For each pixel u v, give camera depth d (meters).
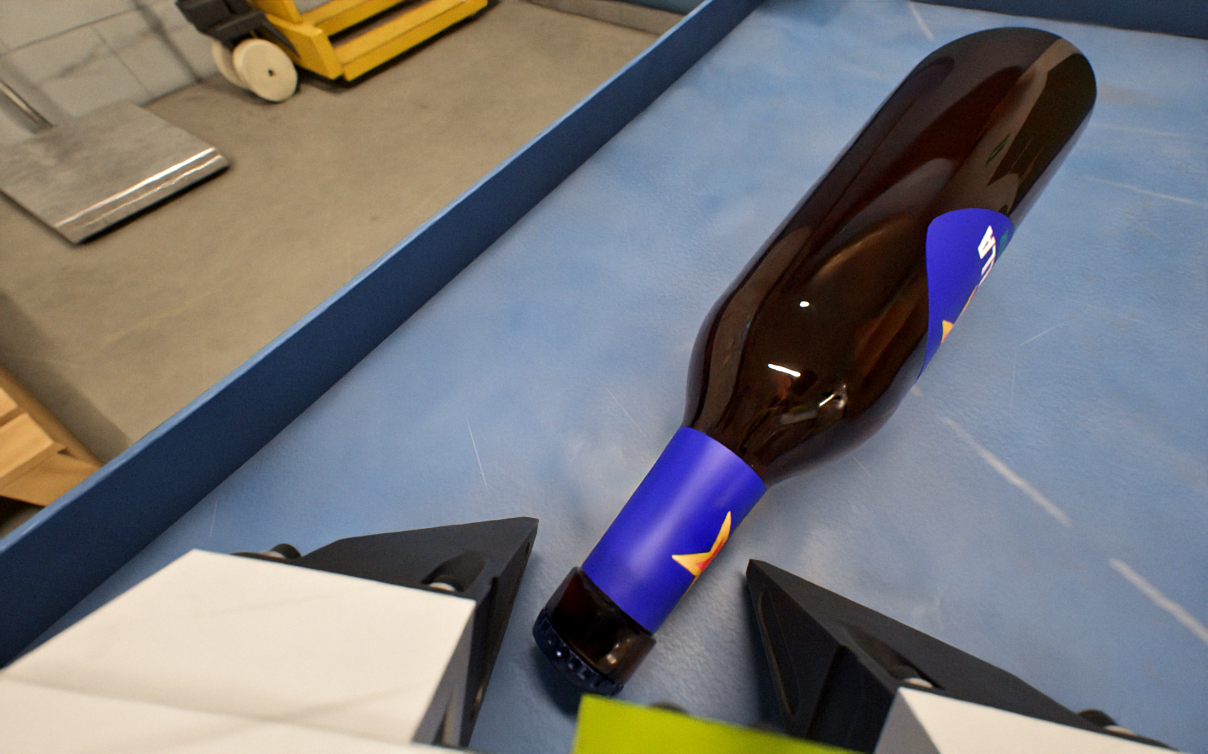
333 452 0.163
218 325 1.155
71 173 1.385
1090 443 0.154
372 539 0.089
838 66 0.295
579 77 1.768
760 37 0.322
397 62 1.891
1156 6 0.289
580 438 0.162
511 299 0.199
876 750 0.067
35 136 1.496
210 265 1.275
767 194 0.230
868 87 0.280
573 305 0.196
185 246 1.321
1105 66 0.276
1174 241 0.200
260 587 0.063
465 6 1.985
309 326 0.158
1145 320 0.179
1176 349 0.172
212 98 1.772
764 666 0.124
